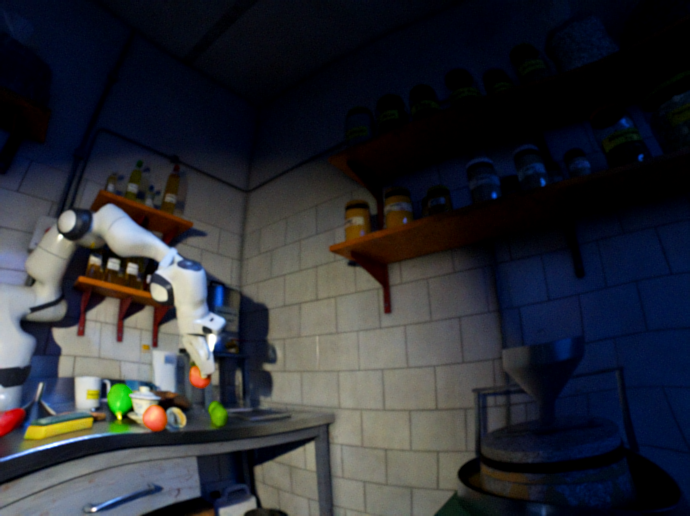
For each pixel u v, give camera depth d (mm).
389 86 1461
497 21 1174
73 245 794
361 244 1030
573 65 766
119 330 1117
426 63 1362
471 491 486
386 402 1118
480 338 987
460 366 1002
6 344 682
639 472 494
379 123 1168
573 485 401
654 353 659
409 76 1403
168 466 665
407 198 1014
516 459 469
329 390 1268
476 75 1191
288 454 1311
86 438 510
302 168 1672
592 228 837
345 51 1706
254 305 1646
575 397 761
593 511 349
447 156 1164
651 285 696
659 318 669
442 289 1101
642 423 640
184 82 1596
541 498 415
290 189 1687
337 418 1216
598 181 647
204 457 1292
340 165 1210
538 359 539
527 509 386
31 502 468
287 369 1421
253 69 1773
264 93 2000
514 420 853
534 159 773
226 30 1435
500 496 473
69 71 1069
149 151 1382
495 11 1190
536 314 899
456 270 1087
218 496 1136
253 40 1544
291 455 1300
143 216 1179
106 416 710
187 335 832
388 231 962
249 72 1792
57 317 818
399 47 1494
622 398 538
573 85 744
